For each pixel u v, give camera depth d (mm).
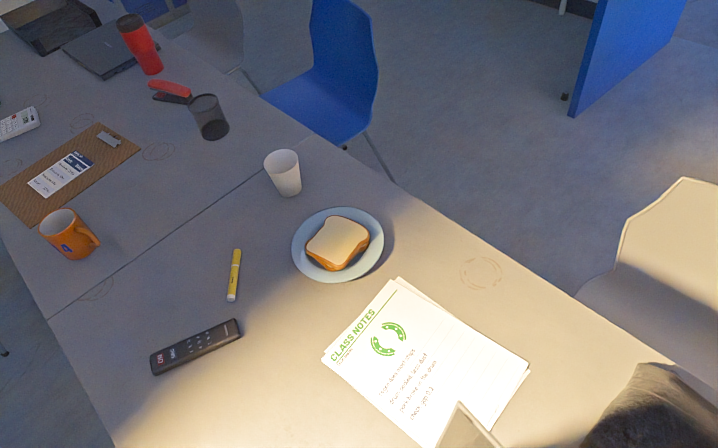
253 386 830
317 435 766
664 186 1917
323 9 1661
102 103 1459
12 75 1638
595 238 1799
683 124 2125
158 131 1335
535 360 801
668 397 696
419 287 917
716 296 1027
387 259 967
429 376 802
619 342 804
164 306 958
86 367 892
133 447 788
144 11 3182
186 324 926
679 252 1028
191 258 1029
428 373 805
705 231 965
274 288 955
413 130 2314
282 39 3017
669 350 1063
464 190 2029
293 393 814
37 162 1304
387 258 969
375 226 1004
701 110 2168
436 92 2483
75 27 1809
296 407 798
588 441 665
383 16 3051
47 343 1788
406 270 945
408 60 2701
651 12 2120
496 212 1933
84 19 1845
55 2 1919
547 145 2142
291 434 771
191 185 1177
